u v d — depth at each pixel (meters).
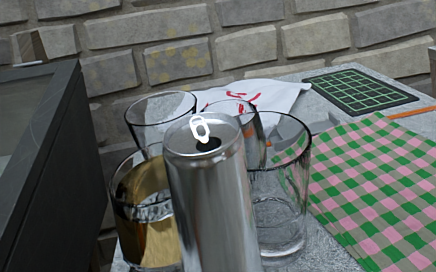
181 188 0.184
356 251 0.255
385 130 0.415
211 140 0.206
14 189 0.385
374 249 0.255
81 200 0.554
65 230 0.477
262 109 0.525
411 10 0.980
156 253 0.233
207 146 0.205
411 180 0.323
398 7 0.978
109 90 0.859
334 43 0.940
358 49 0.981
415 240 0.257
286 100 0.522
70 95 0.582
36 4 0.820
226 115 0.224
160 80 0.880
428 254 0.244
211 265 0.184
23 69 0.638
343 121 0.465
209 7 0.899
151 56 0.866
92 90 0.854
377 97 0.520
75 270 0.488
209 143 0.206
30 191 0.402
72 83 0.601
